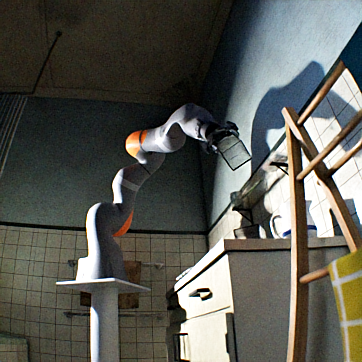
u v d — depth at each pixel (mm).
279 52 1291
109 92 2713
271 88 1372
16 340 1331
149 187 2352
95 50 2285
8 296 1659
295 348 421
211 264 795
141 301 1878
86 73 2492
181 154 2594
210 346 677
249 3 1634
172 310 1284
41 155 2271
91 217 1398
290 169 631
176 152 2593
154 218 2224
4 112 1576
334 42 892
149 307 1869
